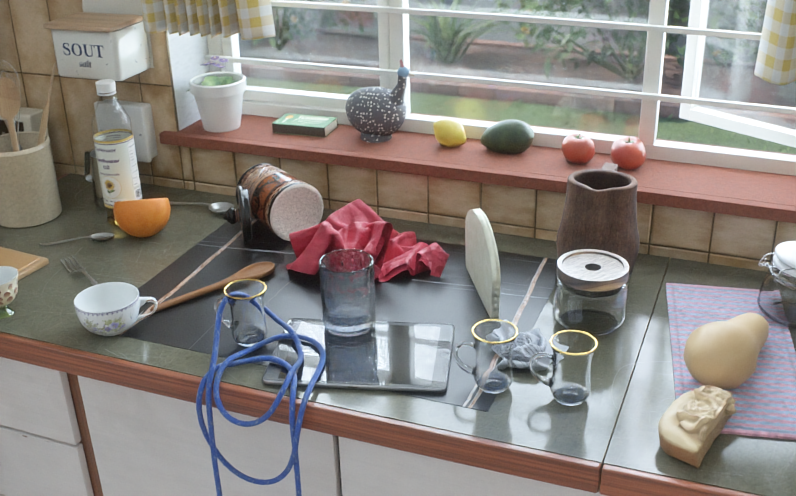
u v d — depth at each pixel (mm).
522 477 1223
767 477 1112
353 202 1693
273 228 1678
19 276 1593
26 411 1537
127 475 1511
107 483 1540
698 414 1139
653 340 1392
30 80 1977
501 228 1729
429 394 1279
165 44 1819
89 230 1774
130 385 1372
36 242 1731
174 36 1837
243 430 1370
